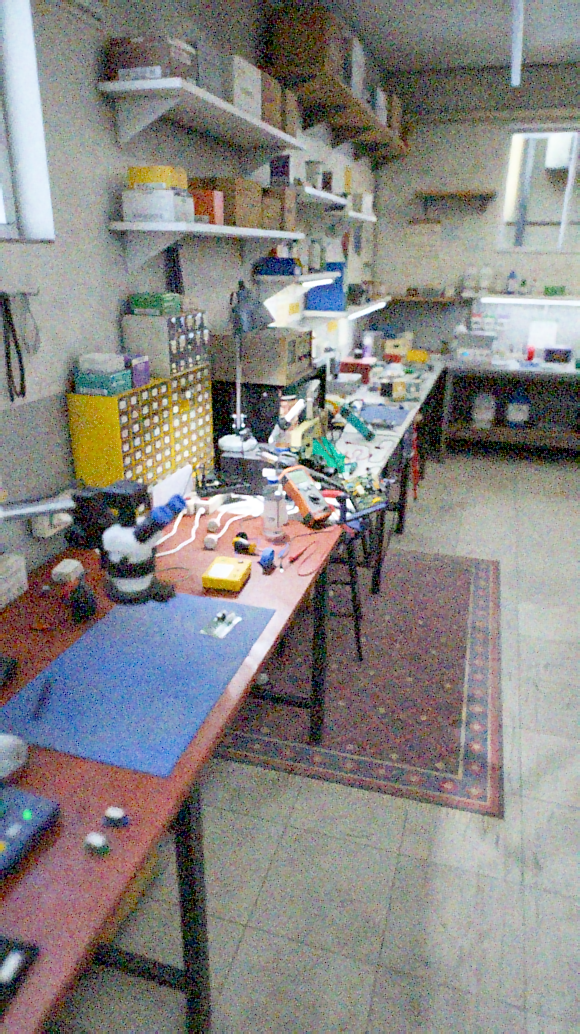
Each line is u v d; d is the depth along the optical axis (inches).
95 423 69.76
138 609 60.72
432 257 211.38
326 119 131.50
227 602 62.18
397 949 63.46
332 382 153.22
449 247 208.98
